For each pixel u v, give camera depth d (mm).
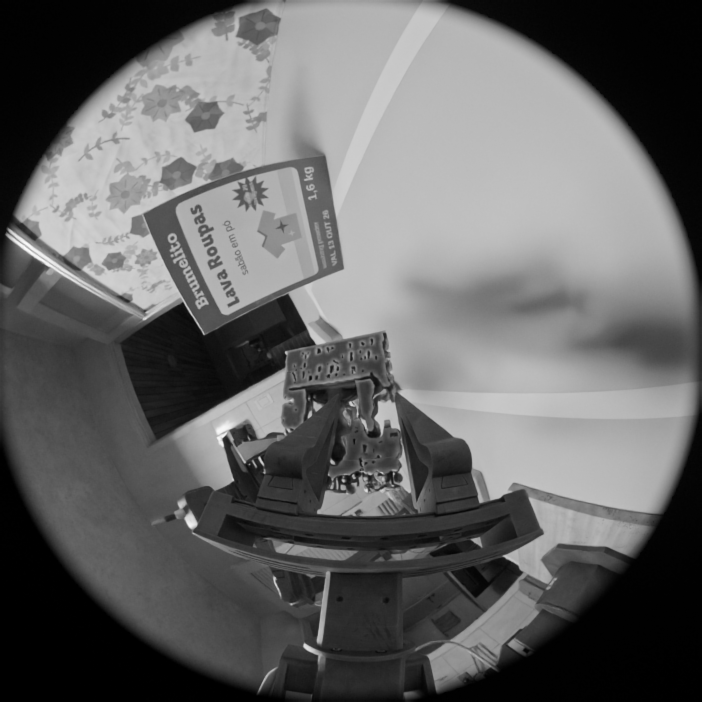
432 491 74
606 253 57
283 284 308
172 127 172
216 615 595
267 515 68
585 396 100
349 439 138
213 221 203
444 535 64
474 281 163
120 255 339
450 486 72
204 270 230
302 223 270
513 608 376
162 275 536
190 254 208
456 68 51
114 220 247
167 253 189
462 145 99
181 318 4383
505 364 170
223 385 5524
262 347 9062
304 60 115
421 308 243
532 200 85
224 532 61
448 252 171
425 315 242
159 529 895
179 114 156
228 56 93
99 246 260
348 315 435
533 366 142
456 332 211
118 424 974
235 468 227
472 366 211
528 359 145
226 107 200
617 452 70
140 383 1831
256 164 390
